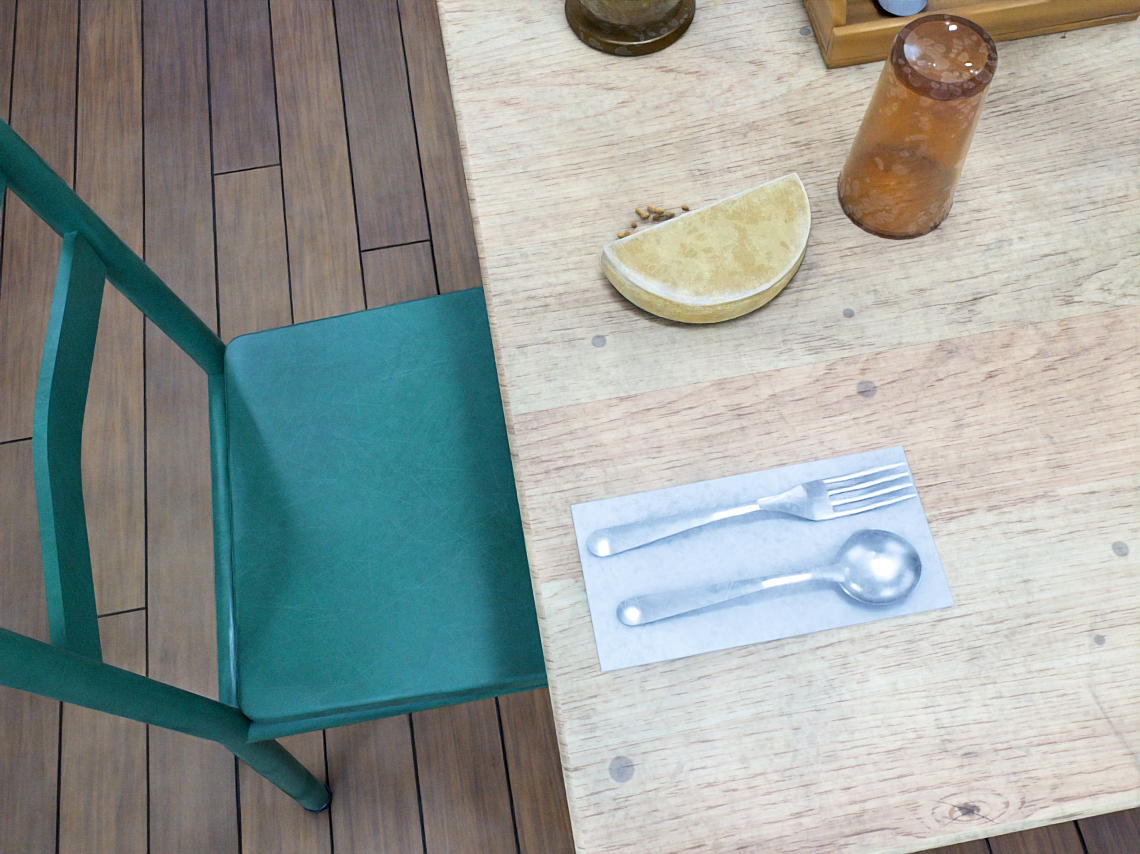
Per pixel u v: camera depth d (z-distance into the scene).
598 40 0.756
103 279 0.846
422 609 0.895
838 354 0.658
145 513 1.434
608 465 0.631
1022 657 0.578
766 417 0.641
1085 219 0.695
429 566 0.910
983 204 0.702
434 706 0.903
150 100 1.733
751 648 0.583
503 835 1.251
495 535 0.921
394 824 1.259
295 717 0.872
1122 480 0.619
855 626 0.587
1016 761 0.555
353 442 0.961
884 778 0.553
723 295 0.644
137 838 1.260
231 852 1.251
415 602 0.898
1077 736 0.560
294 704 0.865
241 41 1.781
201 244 1.612
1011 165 0.714
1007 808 0.546
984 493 0.618
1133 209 0.697
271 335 1.010
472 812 1.263
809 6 0.768
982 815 0.545
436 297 1.023
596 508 0.617
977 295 0.673
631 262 0.650
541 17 0.780
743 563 0.602
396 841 1.251
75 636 0.691
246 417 0.974
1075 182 0.707
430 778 1.280
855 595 0.585
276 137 1.694
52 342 0.769
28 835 1.264
